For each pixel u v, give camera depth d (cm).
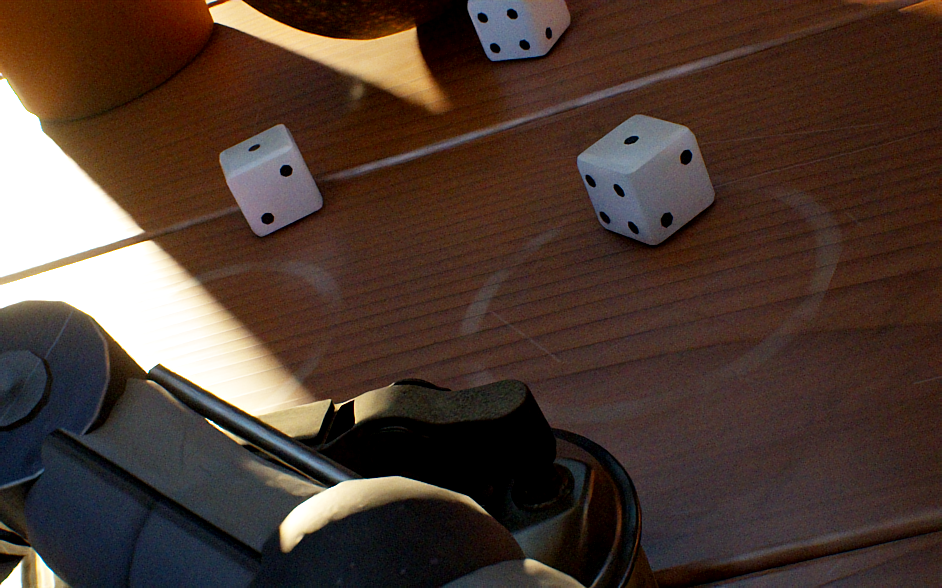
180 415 12.3
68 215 42.7
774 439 24.9
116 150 45.2
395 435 20.1
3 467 12.0
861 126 31.5
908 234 28.0
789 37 35.8
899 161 30.0
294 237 36.7
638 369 27.7
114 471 11.7
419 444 20.1
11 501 12.1
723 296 28.5
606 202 30.9
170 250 38.6
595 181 30.7
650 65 37.1
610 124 35.4
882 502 23.0
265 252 36.6
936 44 33.0
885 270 27.4
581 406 27.5
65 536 11.8
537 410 20.1
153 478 11.7
